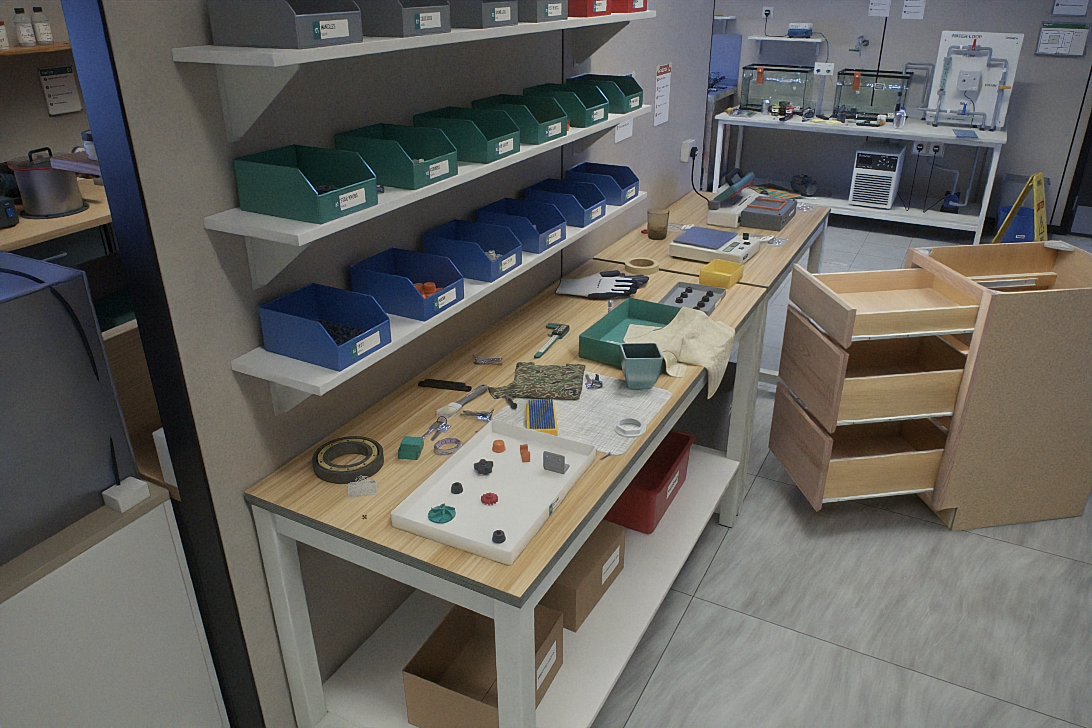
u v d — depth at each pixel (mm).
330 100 1499
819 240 3315
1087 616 2401
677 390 1859
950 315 2441
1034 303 2412
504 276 1799
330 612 1826
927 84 5950
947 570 2595
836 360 2451
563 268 2549
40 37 3325
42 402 1286
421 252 1855
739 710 2107
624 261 2681
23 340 1238
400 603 2089
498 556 1314
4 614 1236
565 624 1989
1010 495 2746
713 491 2522
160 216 1230
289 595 1594
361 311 1486
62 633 1335
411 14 1343
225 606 1559
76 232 3081
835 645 2309
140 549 1444
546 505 1456
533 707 1414
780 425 2894
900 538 2744
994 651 2281
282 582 1572
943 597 2483
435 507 1446
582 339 1991
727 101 6694
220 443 1432
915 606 2448
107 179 1212
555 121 1870
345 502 1470
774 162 6708
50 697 1337
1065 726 2048
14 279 1273
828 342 2499
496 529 1394
